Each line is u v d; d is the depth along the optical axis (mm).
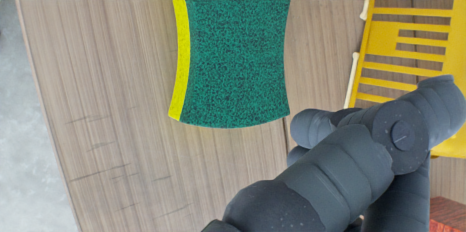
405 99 100
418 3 350
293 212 79
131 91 239
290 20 285
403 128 92
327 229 83
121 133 240
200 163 270
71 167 229
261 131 289
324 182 84
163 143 254
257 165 292
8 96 955
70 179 229
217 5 226
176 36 246
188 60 235
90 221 239
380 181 89
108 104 233
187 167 265
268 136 292
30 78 975
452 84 103
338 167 86
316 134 142
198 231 278
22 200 1013
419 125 94
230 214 84
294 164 92
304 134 145
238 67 239
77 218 236
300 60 295
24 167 1003
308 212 80
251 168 290
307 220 80
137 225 255
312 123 143
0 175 975
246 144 285
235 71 239
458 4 259
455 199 439
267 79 250
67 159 227
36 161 1017
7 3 915
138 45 236
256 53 243
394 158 90
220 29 229
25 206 1019
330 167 86
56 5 209
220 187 280
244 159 286
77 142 228
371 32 310
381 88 342
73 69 220
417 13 281
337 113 142
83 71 223
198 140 266
